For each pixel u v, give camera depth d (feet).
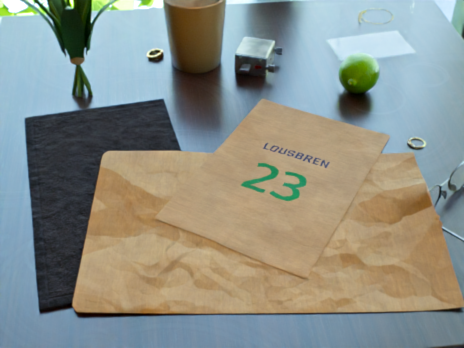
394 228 2.385
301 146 2.779
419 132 2.861
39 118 2.906
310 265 2.291
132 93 3.072
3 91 3.081
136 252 2.324
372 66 2.969
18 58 3.293
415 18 3.603
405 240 2.342
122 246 2.345
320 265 2.300
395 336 2.090
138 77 3.170
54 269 2.272
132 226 2.418
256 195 2.551
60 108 2.984
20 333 2.095
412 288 2.220
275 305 2.170
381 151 2.765
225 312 2.151
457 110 2.980
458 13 5.640
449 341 2.077
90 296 2.180
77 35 2.839
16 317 2.140
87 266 2.275
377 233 2.396
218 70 3.217
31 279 2.256
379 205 2.489
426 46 3.387
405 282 2.239
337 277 2.261
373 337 2.087
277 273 2.273
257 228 2.421
